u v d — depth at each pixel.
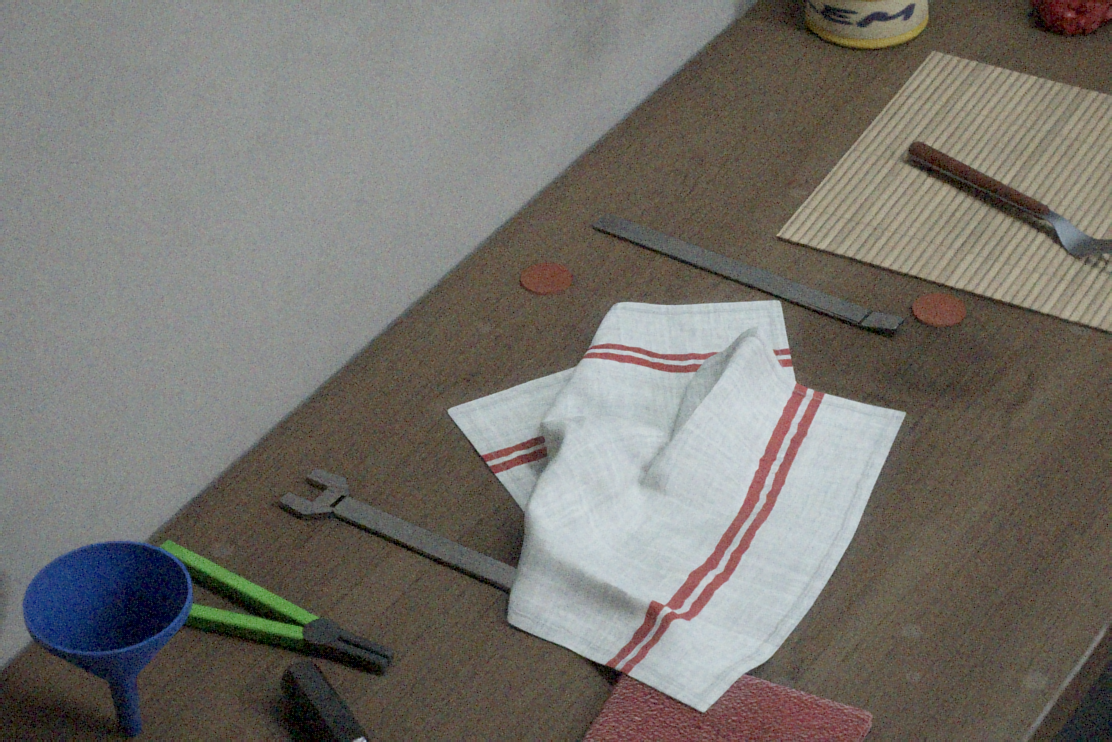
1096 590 1.657
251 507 1.739
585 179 2.006
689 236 1.948
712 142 2.037
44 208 1.543
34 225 1.540
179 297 1.676
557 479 1.691
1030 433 1.771
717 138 2.041
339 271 1.815
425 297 1.903
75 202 1.564
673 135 2.046
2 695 1.617
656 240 1.938
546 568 1.648
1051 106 2.055
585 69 2.005
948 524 1.706
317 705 1.567
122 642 1.571
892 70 2.105
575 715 1.590
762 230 1.950
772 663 1.618
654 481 1.727
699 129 2.051
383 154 1.815
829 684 1.603
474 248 1.952
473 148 1.908
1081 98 2.062
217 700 1.608
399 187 1.845
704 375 1.799
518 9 1.901
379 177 1.820
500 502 1.735
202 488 1.761
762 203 1.976
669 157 2.024
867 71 2.105
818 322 1.867
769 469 1.749
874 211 1.959
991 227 1.940
